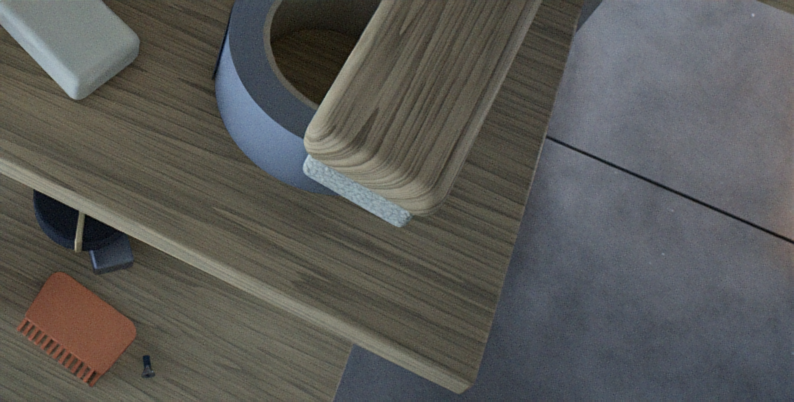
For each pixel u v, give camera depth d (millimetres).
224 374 817
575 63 2118
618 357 1800
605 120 2050
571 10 557
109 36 507
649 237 1922
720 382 1786
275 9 489
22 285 846
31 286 846
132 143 501
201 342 830
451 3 435
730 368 1800
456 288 471
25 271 853
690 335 1828
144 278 855
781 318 1853
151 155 498
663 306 1853
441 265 476
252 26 483
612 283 1871
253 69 471
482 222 489
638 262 1895
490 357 1788
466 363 453
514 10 435
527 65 537
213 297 850
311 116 460
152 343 827
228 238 478
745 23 2194
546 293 1854
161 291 850
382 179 396
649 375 1786
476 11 434
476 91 413
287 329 839
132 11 541
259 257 474
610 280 1874
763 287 1883
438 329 460
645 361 1799
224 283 856
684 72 2120
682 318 1843
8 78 516
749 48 2161
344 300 465
